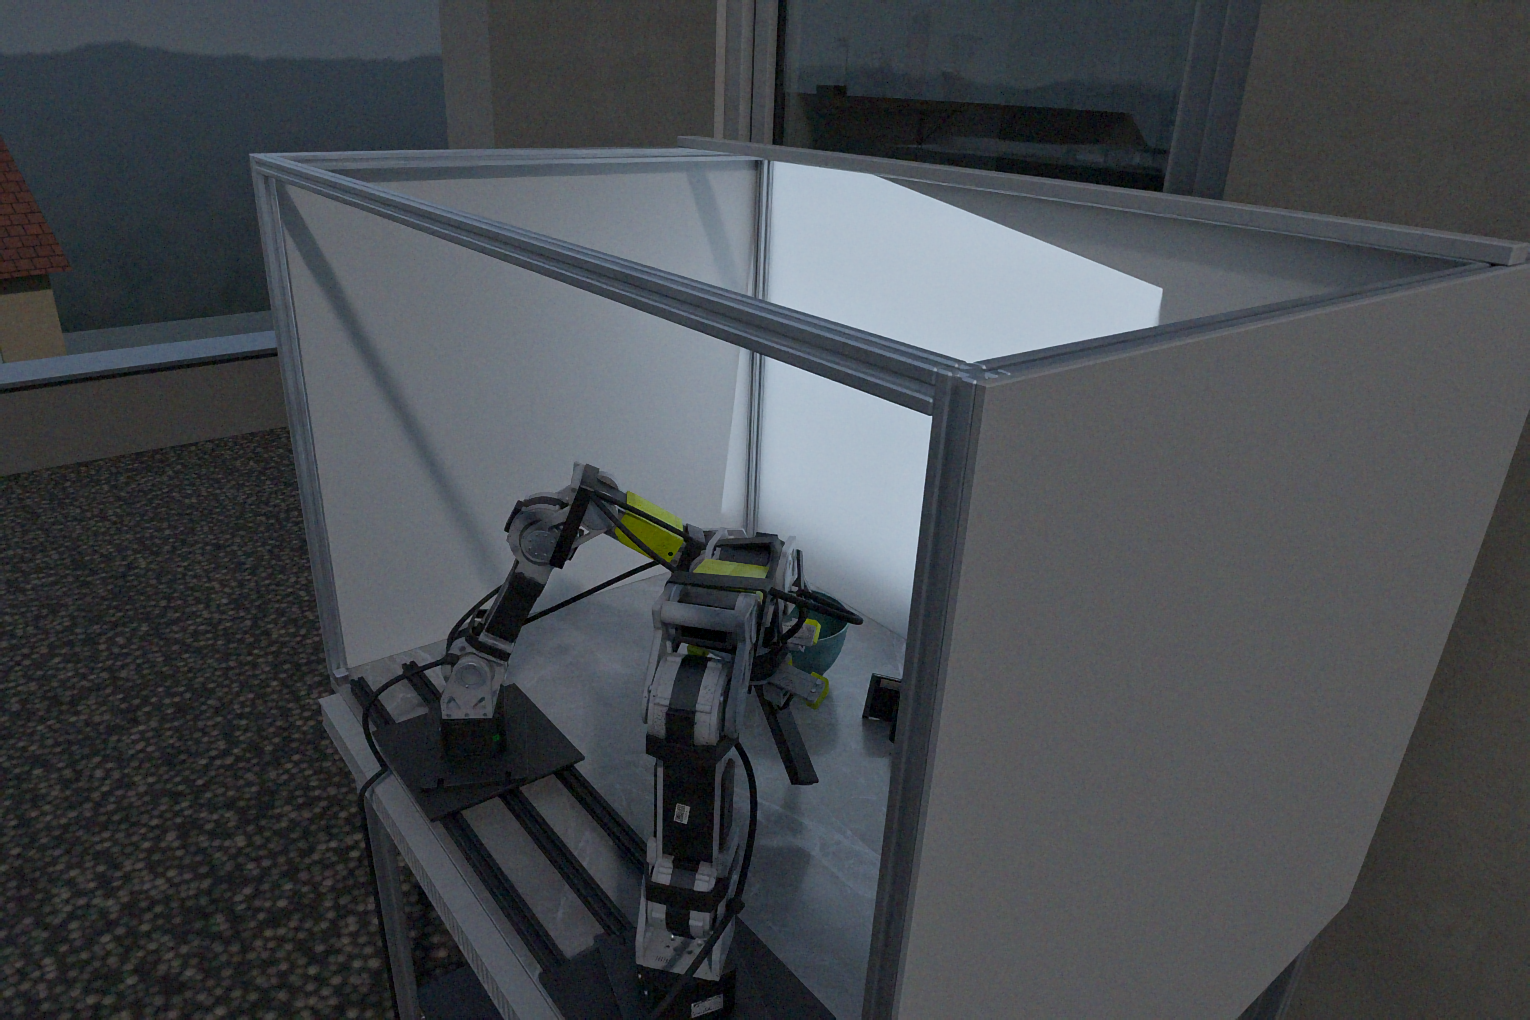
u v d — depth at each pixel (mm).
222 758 2664
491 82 2485
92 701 2870
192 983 2001
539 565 1155
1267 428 528
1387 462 672
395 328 1344
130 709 2844
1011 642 436
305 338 1275
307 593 3517
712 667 800
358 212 1262
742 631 795
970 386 369
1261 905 868
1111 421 425
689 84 1872
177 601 3425
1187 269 1103
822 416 1658
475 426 1468
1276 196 1102
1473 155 948
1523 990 1077
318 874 2297
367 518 1411
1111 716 528
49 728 2743
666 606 806
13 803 2457
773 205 1638
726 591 858
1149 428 448
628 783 1261
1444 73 950
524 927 1014
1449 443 750
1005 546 406
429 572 1502
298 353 1257
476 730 1227
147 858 2313
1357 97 1015
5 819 2403
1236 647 609
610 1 2009
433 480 1455
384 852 1578
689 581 841
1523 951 1069
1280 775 764
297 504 4220
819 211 1554
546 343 1494
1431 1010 1164
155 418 4707
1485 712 1050
